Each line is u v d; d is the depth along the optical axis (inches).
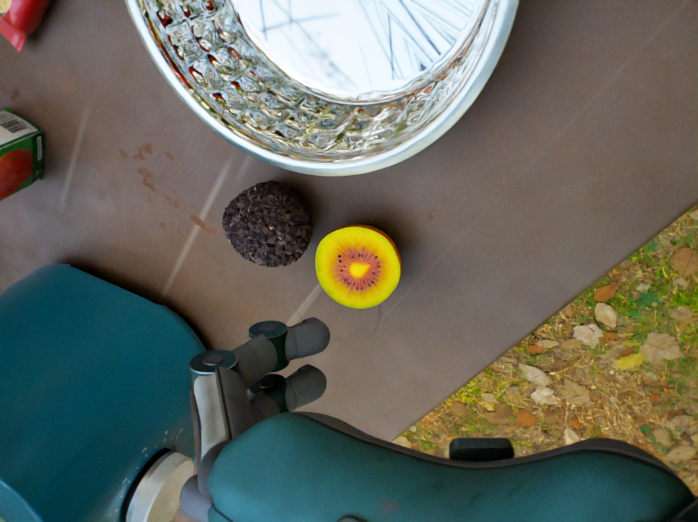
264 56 12.24
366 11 11.07
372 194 13.23
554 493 4.22
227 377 7.41
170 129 14.46
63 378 14.57
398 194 12.98
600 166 11.05
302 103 11.96
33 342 15.26
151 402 15.68
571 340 52.98
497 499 4.45
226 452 5.85
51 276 17.36
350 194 13.45
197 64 11.17
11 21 13.57
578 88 10.51
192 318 17.81
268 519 5.23
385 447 5.36
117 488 14.73
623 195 11.16
